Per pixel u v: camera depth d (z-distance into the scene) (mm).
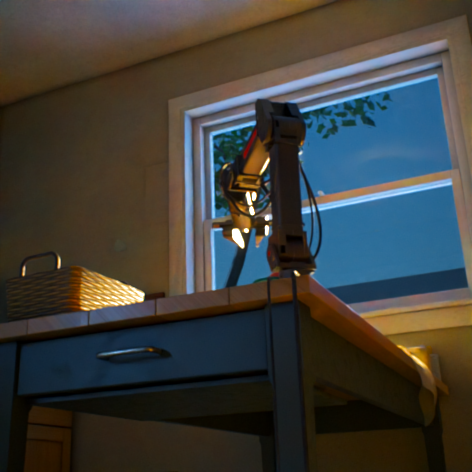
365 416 2386
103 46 3335
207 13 3130
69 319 1266
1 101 3767
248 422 2341
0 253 3483
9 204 3561
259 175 1629
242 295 1130
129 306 1218
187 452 2722
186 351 1187
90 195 3345
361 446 2447
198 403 1403
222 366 1149
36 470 2716
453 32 2772
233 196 1696
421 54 2875
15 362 1330
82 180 3397
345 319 1261
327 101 3075
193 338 1188
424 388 1959
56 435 2850
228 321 1170
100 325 1245
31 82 3604
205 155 3270
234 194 1700
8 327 1322
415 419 2028
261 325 1142
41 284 1355
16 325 1315
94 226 3275
